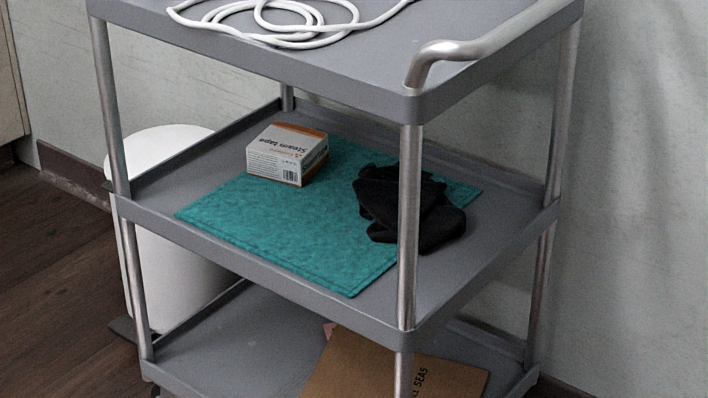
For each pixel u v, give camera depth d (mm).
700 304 1555
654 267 1577
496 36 1092
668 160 1481
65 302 2151
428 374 1731
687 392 1643
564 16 1349
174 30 1311
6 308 2135
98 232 2369
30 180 2562
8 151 2595
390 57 1252
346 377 1725
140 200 1593
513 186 1616
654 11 1394
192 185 1630
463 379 1721
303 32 1301
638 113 1478
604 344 1706
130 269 1642
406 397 1358
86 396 1915
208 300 1995
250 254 1473
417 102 1123
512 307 1799
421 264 1451
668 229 1532
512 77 1586
